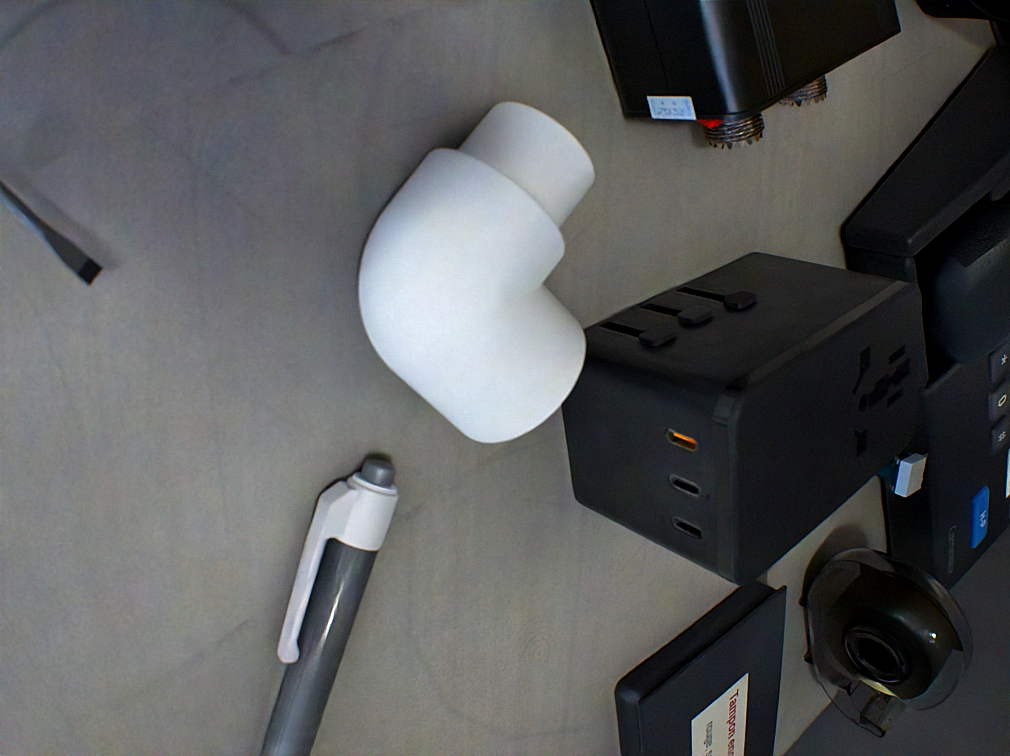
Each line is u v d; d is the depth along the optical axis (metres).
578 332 0.162
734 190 0.225
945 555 0.335
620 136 0.194
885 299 0.188
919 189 0.256
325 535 0.161
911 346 0.200
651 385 0.173
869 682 0.306
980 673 0.370
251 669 0.167
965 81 0.313
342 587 0.164
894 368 0.196
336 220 0.155
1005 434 0.315
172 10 0.124
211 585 0.157
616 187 0.197
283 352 0.155
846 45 0.180
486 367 0.147
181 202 0.135
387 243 0.141
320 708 0.168
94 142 0.122
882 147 0.273
